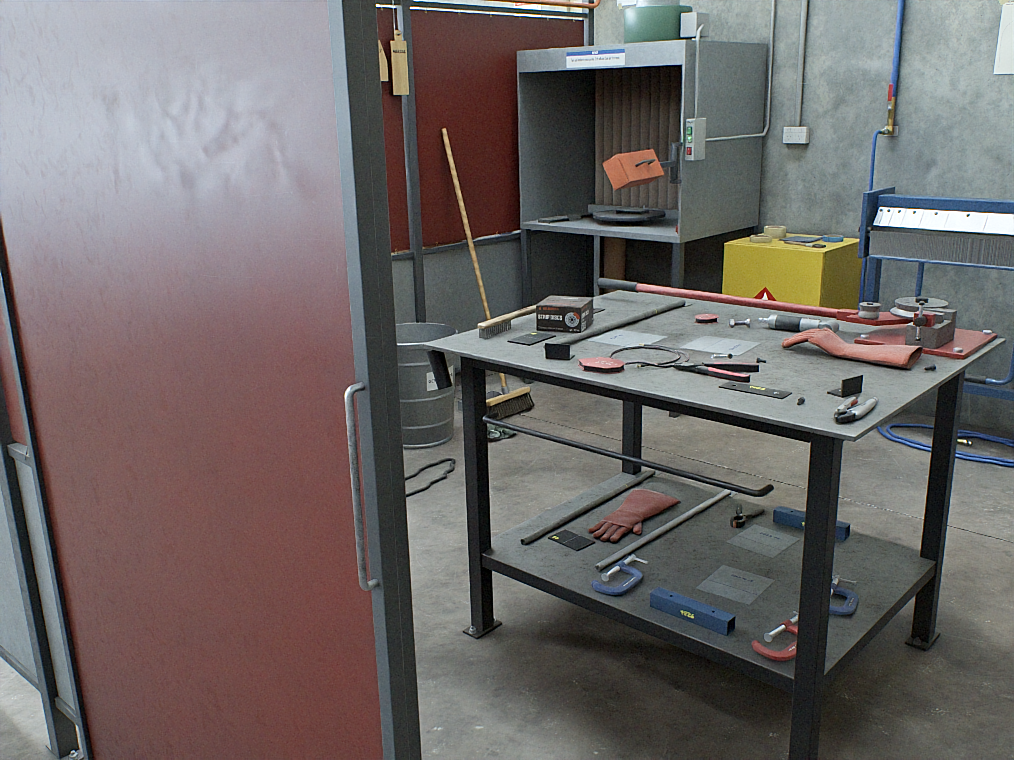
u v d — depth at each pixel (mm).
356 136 1013
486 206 4943
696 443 4311
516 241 5162
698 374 2243
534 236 5264
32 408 1829
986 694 2483
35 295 1694
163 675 1702
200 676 1599
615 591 2486
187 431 1429
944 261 3888
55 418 1763
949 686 2520
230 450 1356
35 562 2175
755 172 4813
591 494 3131
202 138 1219
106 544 1739
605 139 5247
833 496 1976
